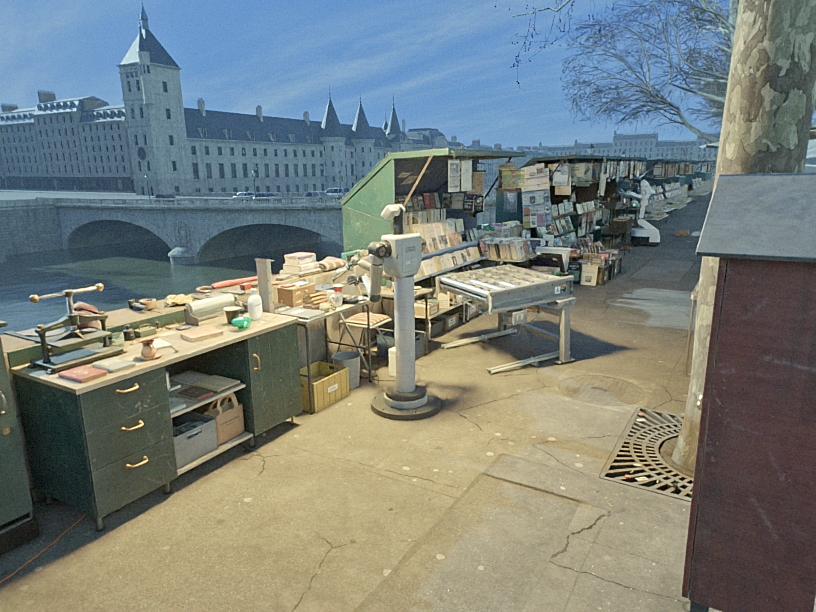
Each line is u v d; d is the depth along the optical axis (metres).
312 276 5.026
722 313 1.516
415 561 2.686
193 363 3.918
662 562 2.668
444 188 7.646
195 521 3.020
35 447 3.075
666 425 4.057
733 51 3.019
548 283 5.100
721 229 1.527
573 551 2.745
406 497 3.205
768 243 1.428
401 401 4.270
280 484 3.357
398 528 2.931
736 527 1.614
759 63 2.890
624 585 2.524
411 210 7.072
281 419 3.937
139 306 3.797
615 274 9.753
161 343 3.351
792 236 1.432
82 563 2.720
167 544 2.840
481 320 6.914
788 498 1.530
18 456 2.801
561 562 2.670
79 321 3.082
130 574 2.638
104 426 2.854
